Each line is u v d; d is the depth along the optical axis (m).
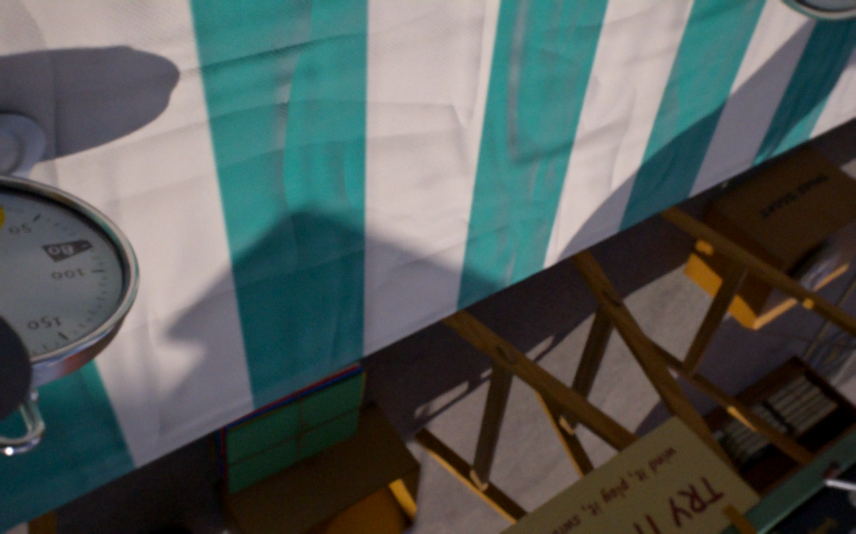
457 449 2.443
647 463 1.465
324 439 1.734
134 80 0.198
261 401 0.317
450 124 0.275
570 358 2.487
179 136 0.215
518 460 2.810
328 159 0.252
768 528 1.419
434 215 0.303
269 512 1.754
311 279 0.286
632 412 3.200
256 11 0.204
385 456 1.861
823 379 4.039
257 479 1.682
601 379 2.761
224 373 0.292
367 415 1.930
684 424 1.526
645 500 1.416
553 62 0.285
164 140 0.214
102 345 0.163
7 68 0.178
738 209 2.305
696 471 1.461
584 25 0.281
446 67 0.256
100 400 0.264
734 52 0.350
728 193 2.341
